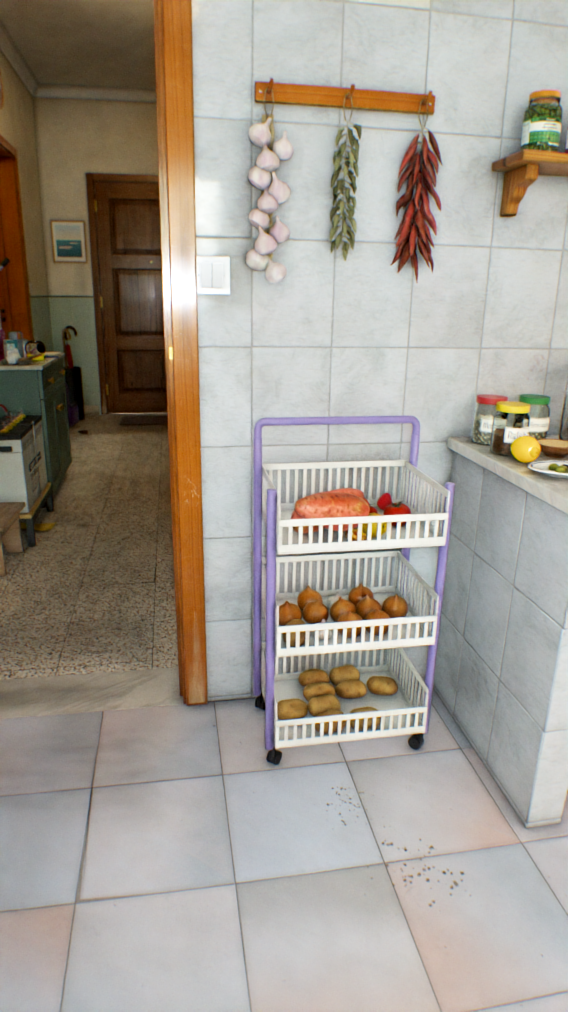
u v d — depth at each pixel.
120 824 1.413
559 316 1.664
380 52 1.395
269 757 1.596
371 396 1.646
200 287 1.482
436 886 1.272
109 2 3.706
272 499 1.369
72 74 4.973
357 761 1.624
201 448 1.613
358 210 1.495
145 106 5.440
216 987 1.073
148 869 1.301
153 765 1.598
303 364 1.590
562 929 1.180
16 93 4.680
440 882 1.281
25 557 2.840
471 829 1.414
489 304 1.621
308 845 1.369
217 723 1.762
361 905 1.230
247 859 1.331
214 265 1.463
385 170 1.477
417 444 1.634
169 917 1.199
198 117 1.378
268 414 1.615
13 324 4.920
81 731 1.716
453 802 1.492
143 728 1.735
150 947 1.140
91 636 2.197
